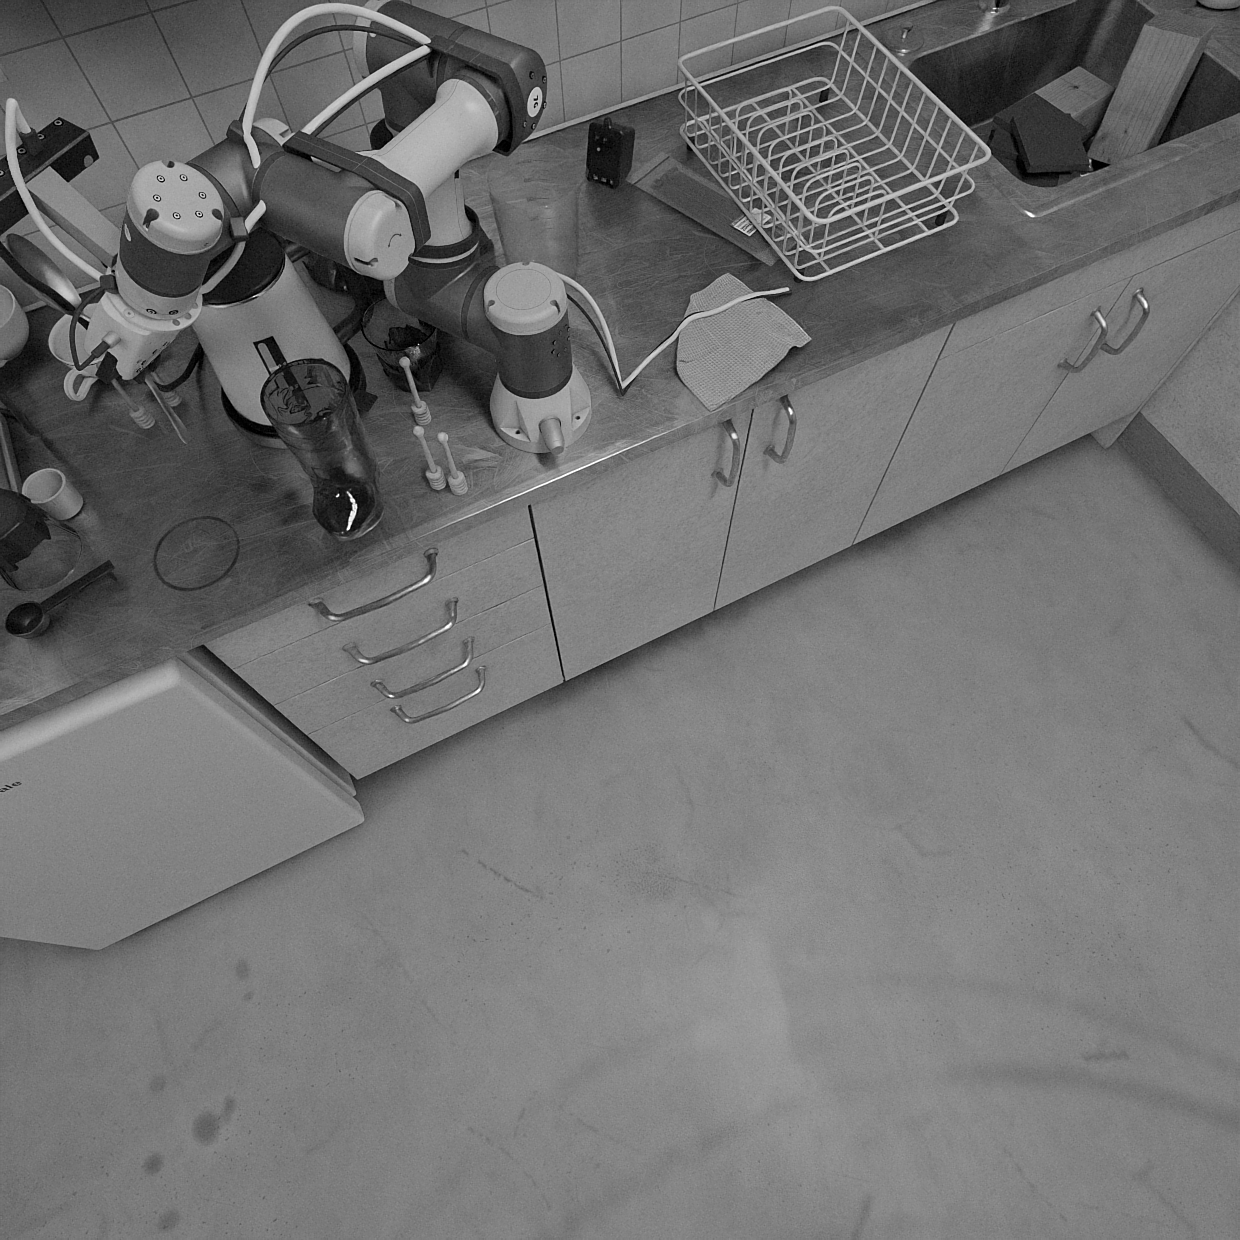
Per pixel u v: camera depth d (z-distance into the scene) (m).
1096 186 1.268
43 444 1.093
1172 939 1.676
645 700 1.899
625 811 1.795
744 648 1.950
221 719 1.146
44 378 1.140
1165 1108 1.554
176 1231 1.492
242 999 1.649
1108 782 1.809
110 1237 1.489
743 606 1.995
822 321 1.167
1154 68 1.390
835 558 2.047
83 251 1.161
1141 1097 1.562
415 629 1.291
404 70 0.735
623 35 1.265
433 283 0.941
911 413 1.473
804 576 2.027
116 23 0.972
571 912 1.710
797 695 1.900
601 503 1.240
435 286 0.944
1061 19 1.487
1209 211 1.282
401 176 0.670
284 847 1.650
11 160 0.668
